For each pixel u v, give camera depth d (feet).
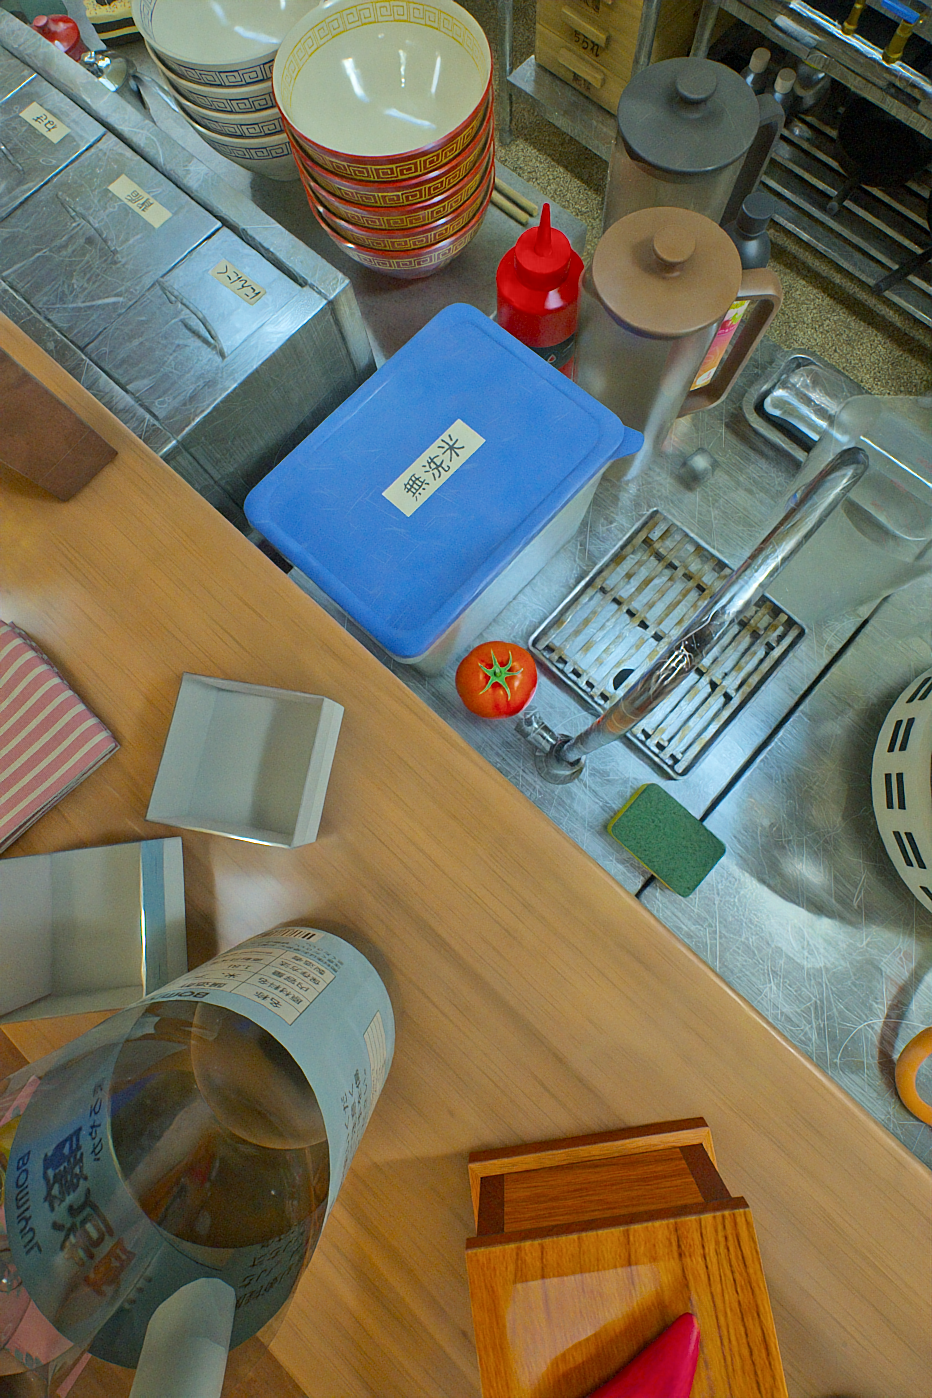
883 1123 1.715
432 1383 0.946
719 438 2.112
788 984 1.789
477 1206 0.957
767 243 1.553
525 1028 1.035
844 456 0.823
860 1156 0.984
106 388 1.604
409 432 1.543
